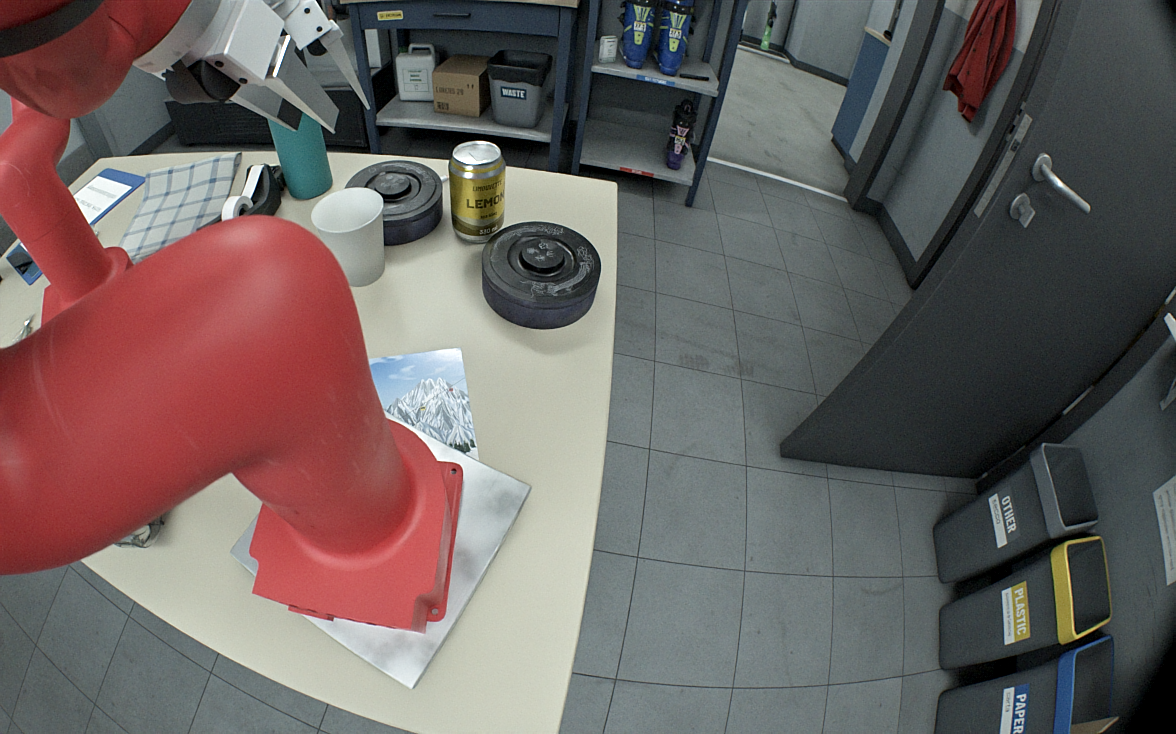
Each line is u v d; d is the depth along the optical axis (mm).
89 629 786
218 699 739
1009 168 359
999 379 625
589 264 479
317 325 135
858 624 762
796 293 1520
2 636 688
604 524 1037
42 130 311
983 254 472
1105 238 272
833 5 2979
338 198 500
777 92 3020
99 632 788
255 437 130
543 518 354
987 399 681
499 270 475
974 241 468
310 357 134
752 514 1014
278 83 266
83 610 817
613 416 1230
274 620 296
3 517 75
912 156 1525
